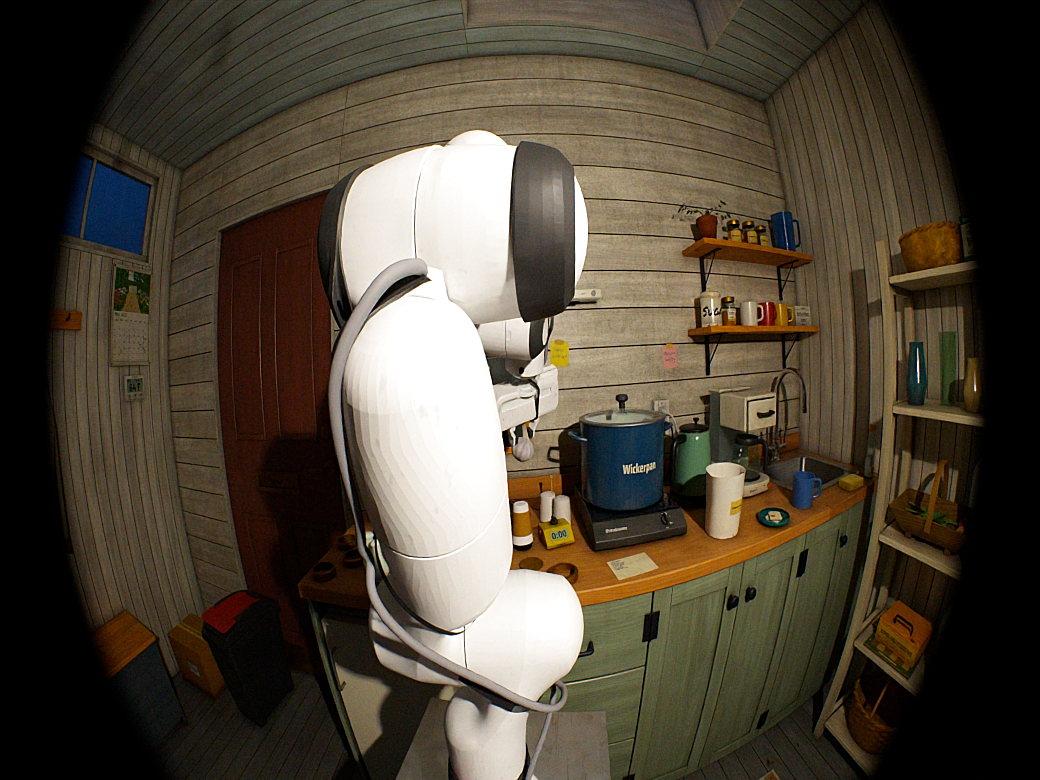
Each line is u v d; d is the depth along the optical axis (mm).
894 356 591
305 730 1023
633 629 740
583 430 1049
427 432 165
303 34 892
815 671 779
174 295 1258
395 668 295
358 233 200
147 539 956
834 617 772
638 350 1332
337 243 203
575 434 1099
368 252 199
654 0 1094
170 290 1255
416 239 195
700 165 1317
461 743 296
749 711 776
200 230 1254
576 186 205
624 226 1317
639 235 1329
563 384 1328
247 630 1018
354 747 754
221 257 1295
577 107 1297
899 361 693
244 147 1250
